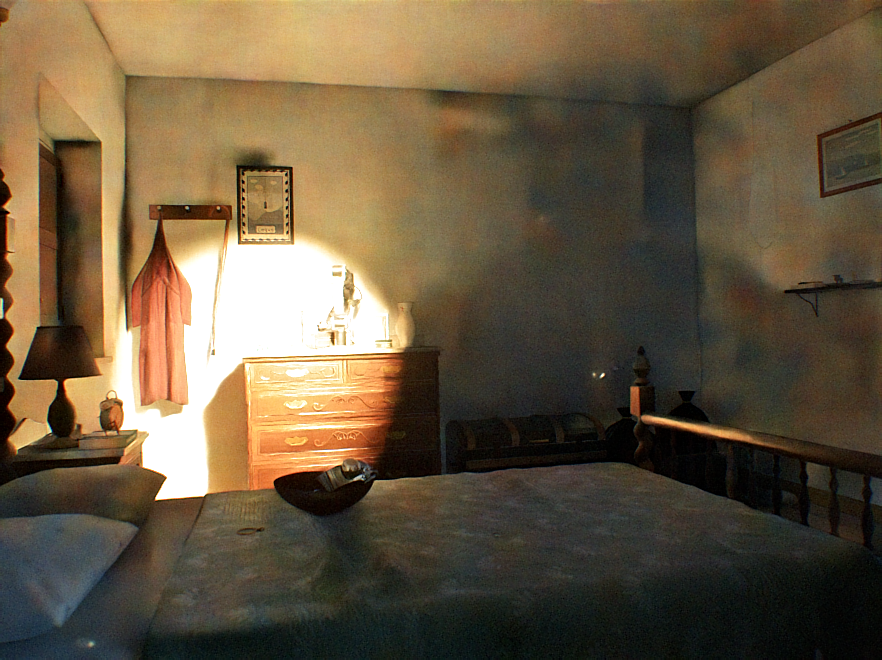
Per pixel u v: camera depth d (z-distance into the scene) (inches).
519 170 173.82
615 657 43.52
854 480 134.66
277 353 138.69
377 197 164.84
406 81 162.23
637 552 51.84
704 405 184.12
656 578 46.17
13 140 83.96
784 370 154.02
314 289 160.86
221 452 155.12
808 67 143.63
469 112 170.84
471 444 144.34
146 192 152.02
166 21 125.89
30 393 88.78
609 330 179.21
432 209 168.11
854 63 131.59
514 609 42.85
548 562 50.19
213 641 38.68
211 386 154.84
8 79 82.08
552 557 51.59
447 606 42.69
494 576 47.64
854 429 134.60
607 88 170.04
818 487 144.22
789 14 128.82
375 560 50.05
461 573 48.45
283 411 139.82
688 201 185.70
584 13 128.36
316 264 161.06
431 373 147.64
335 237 162.24
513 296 172.86
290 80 159.01
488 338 171.08
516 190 173.53
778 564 48.19
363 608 41.90
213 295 155.27
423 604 42.93
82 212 128.95
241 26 129.62
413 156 167.16
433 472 147.39
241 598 44.50
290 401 140.20
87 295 128.97
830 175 138.58
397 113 166.36
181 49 138.86
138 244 151.45
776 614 46.57
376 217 164.71
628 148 181.49
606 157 179.85
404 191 166.48
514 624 42.19
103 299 129.67
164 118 153.16
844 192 135.50
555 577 47.28
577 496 69.87
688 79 164.26
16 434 79.63
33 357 78.32
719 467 151.70
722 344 176.02
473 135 170.99
